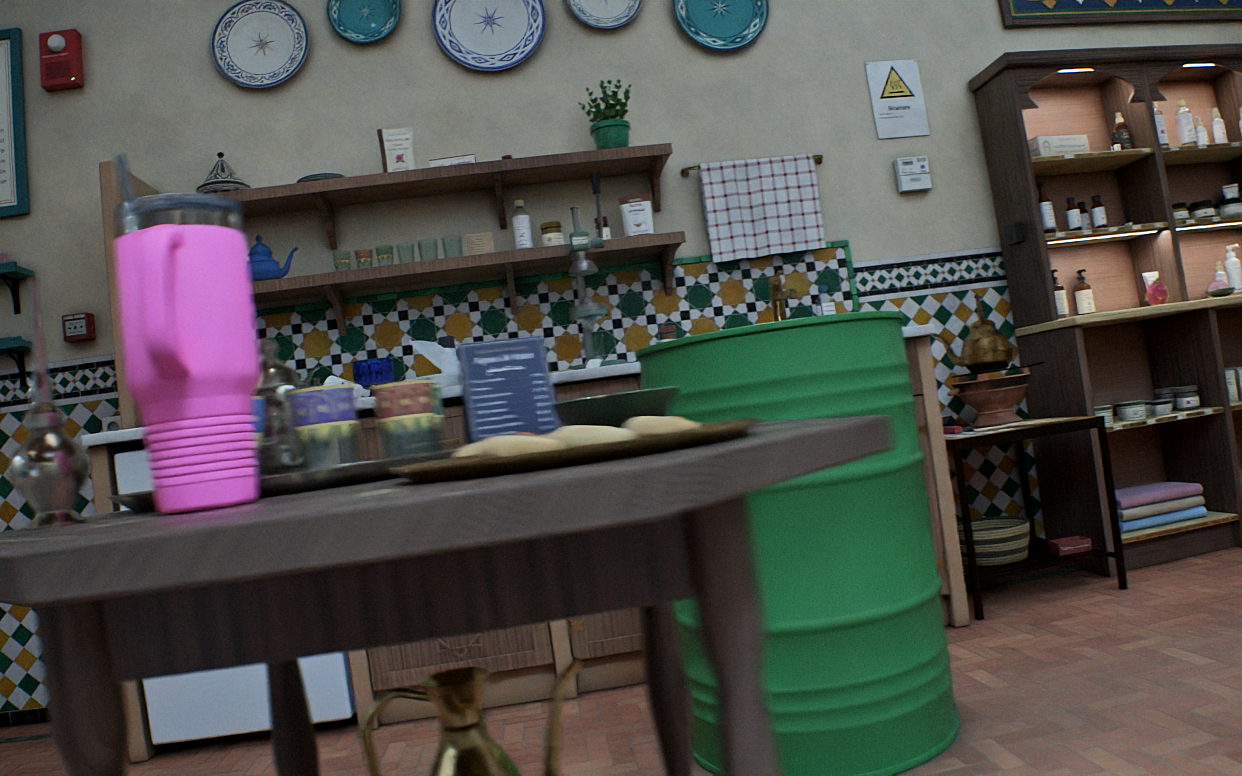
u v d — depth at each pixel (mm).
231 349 602
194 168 2922
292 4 2995
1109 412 2911
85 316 2801
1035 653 2193
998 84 3089
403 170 2871
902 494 1711
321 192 2780
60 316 2839
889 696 1639
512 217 3037
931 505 2546
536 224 3045
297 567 408
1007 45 3301
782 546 1650
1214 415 2959
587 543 571
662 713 979
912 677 1669
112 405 2842
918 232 3207
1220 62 3134
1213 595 2408
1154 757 1503
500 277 3019
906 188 3173
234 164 2939
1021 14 3306
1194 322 3001
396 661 2351
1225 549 2911
